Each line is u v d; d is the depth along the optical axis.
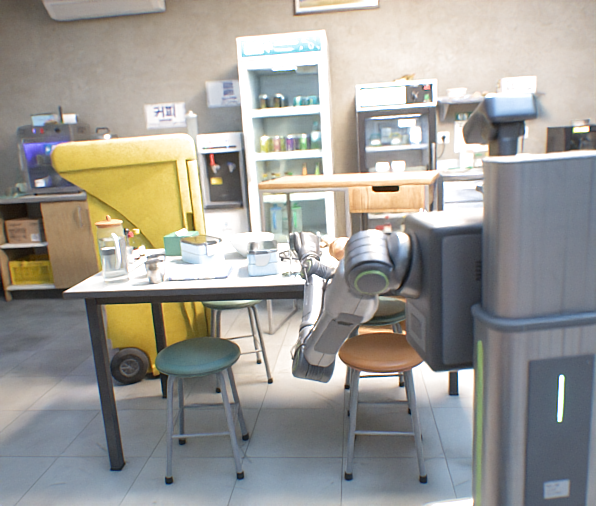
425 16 4.388
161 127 4.809
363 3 4.403
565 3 4.263
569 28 4.300
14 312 4.454
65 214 4.530
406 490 1.955
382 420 2.434
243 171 4.308
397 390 2.703
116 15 4.631
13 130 4.959
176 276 2.043
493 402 0.954
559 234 0.898
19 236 4.712
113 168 2.743
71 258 4.613
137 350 2.950
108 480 2.128
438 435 2.288
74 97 4.833
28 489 2.104
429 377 2.820
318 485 2.014
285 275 1.997
